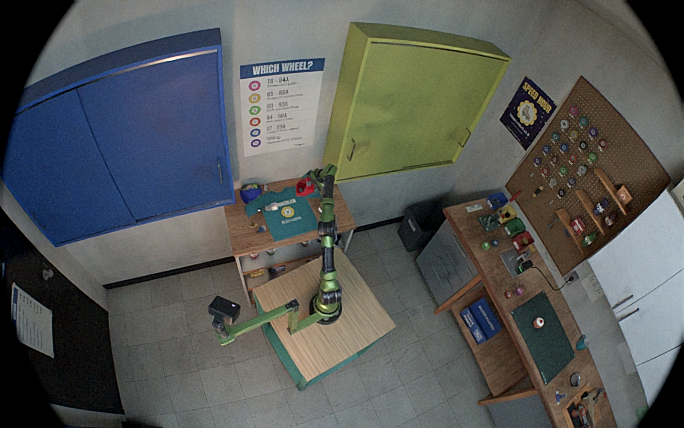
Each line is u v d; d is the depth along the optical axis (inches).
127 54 33.93
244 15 41.28
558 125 68.83
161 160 50.74
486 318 94.89
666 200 36.43
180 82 40.38
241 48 46.42
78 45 29.18
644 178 47.58
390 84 57.28
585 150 62.73
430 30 56.34
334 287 54.32
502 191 96.21
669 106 36.40
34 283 41.52
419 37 51.55
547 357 65.36
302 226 73.53
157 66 36.07
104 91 33.96
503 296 74.20
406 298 108.64
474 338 95.82
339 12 47.30
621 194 52.75
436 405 87.42
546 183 77.72
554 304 75.55
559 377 62.32
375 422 81.73
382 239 121.13
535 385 61.70
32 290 40.02
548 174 77.22
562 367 64.01
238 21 41.77
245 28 43.45
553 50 62.48
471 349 94.46
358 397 85.81
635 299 45.39
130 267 82.12
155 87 38.73
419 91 61.45
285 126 65.90
